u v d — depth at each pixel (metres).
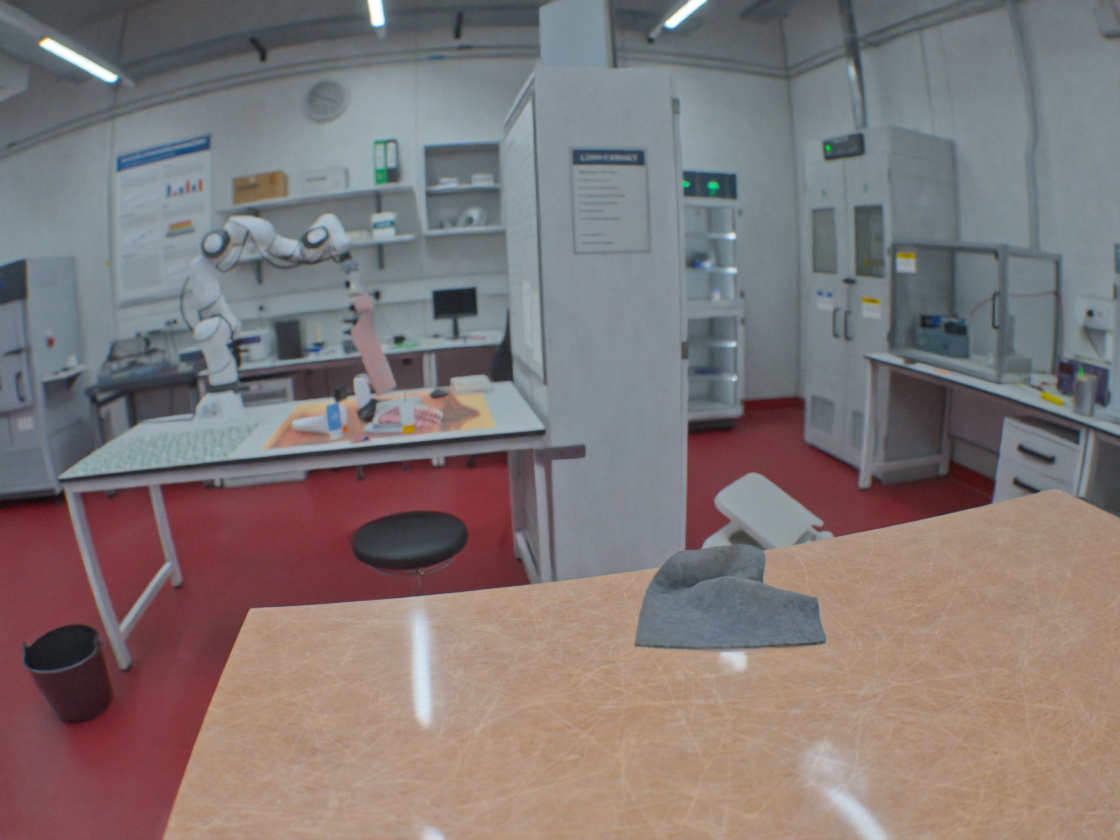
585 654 0.627
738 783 0.437
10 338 3.069
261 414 2.312
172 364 4.102
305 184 3.853
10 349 3.087
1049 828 0.309
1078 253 2.277
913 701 0.498
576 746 0.495
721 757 0.469
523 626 0.683
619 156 1.736
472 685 0.581
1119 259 1.580
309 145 4.020
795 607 0.648
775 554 0.817
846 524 2.971
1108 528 0.763
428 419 1.997
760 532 1.936
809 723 0.495
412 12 3.589
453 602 0.736
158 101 3.619
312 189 3.872
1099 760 0.352
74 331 3.807
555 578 2.119
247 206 3.784
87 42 3.256
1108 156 1.912
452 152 4.232
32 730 1.428
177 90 3.635
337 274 4.324
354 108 4.013
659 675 0.586
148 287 4.008
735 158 4.659
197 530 3.163
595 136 1.708
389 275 4.406
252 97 3.809
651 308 1.876
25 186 3.471
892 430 3.362
